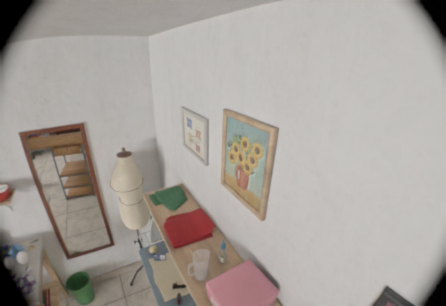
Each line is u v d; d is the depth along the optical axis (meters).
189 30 0.971
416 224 0.353
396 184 0.376
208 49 0.860
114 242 2.060
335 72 0.440
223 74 0.803
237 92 0.751
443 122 0.293
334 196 0.501
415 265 0.358
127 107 1.672
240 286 0.732
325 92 0.470
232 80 0.762
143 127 1.802
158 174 2.046
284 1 0.505
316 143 0.518
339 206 0.494
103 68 1.475
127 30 1.174
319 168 0.524
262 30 0.591
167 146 1.648
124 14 0.721
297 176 0.590
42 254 1.590
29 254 1.438
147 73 1.655
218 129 0.917
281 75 0.568
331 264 0.540
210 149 1.020
